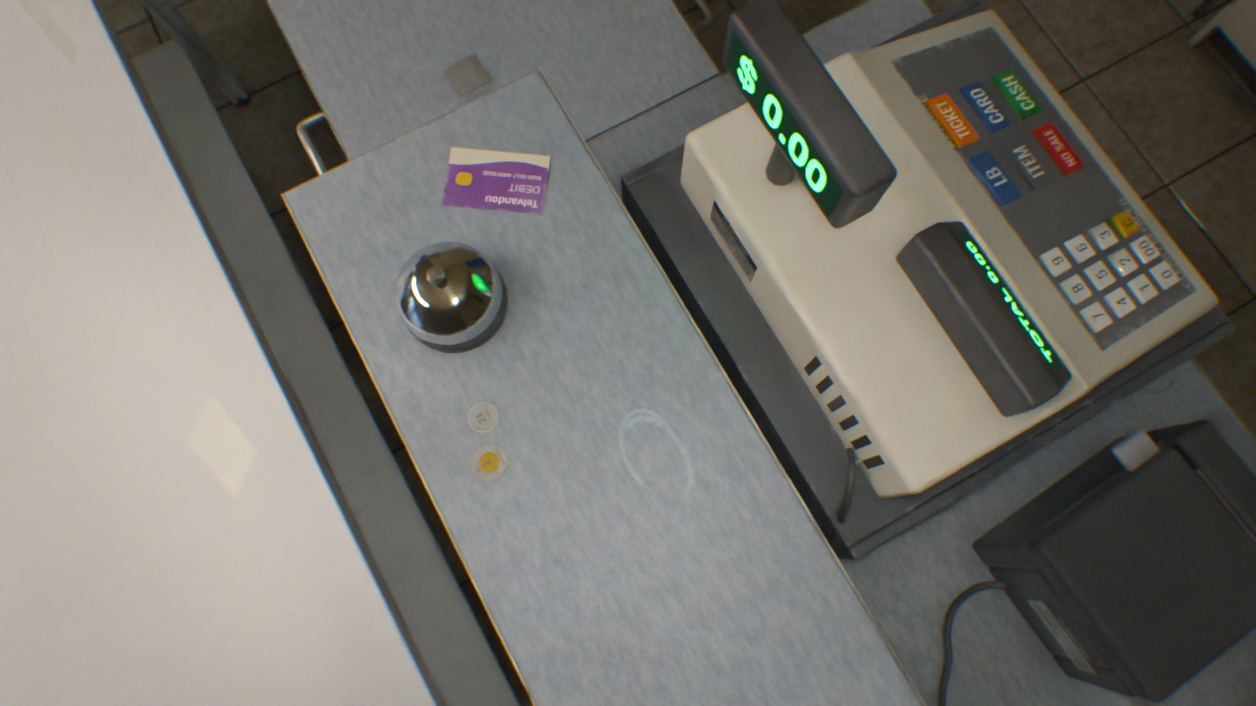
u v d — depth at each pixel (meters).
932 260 0.563
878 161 0.497
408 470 1.673
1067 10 1.941
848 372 0.587
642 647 0.564
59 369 0.893
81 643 0.823
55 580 0.838
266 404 0.883
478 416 0.603
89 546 0.846
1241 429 0.767
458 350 0.610
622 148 0.841
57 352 0.898
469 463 0.596
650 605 0.571
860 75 0.647
